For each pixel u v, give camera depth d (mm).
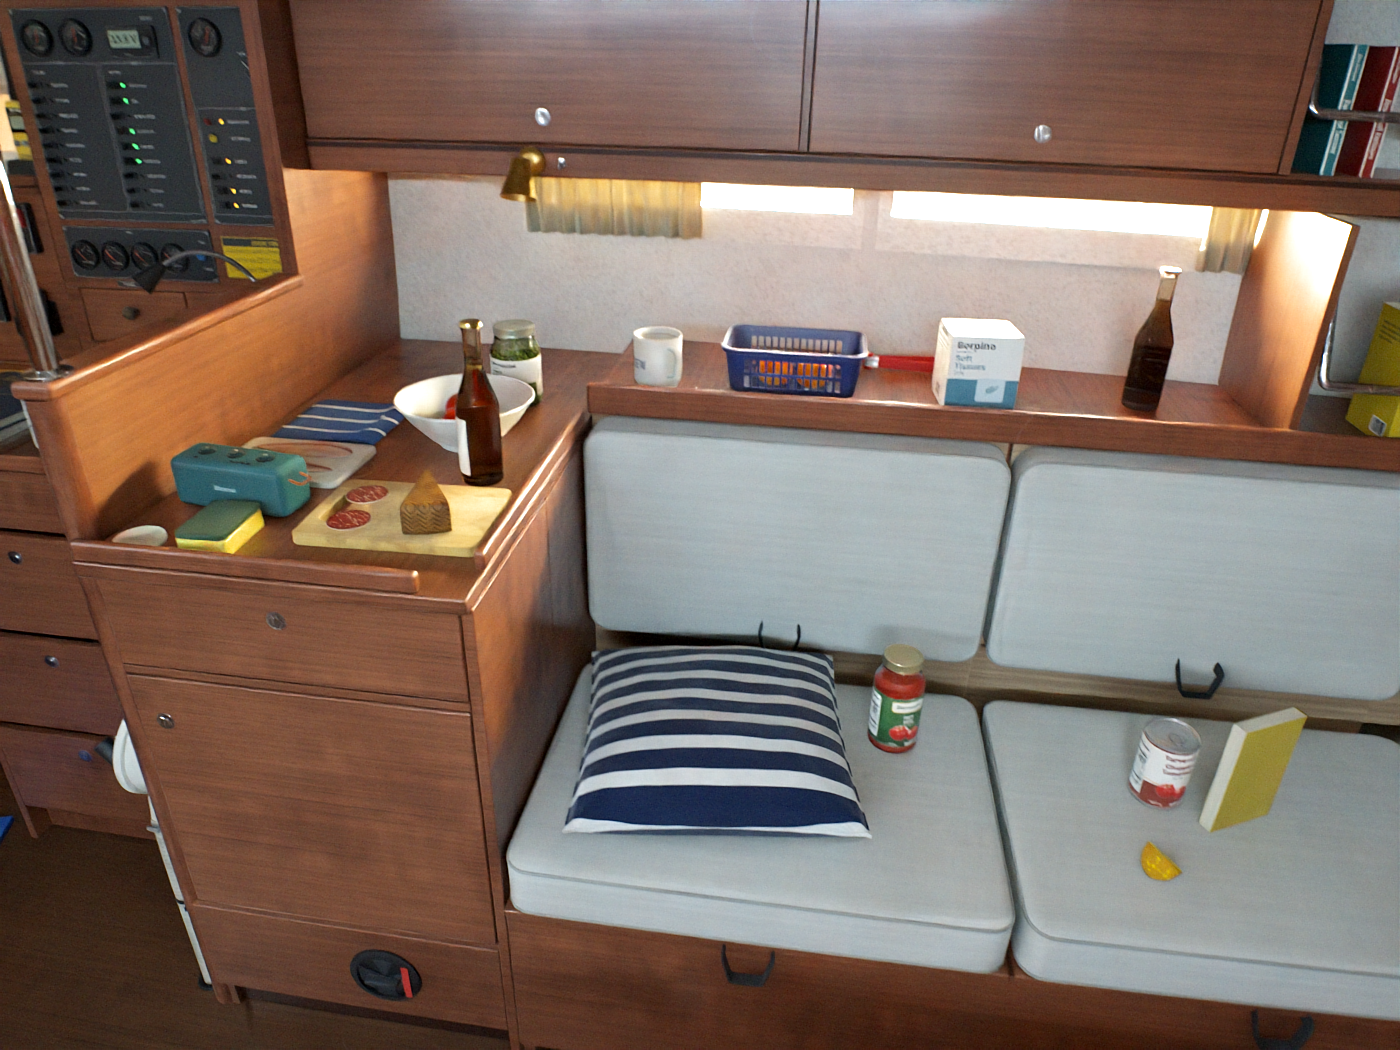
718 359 1756
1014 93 1368
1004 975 1207
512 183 1435
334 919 1366
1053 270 1690
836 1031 1319
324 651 1140
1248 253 1591
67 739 1691
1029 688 1677
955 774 1407
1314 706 1611
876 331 1798
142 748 1288
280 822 1289
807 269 1779
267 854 1323
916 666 1379
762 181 1474
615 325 1889
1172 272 1460
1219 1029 1213
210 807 1297
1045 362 1750
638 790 1236
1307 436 1395
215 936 1430
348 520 1191
